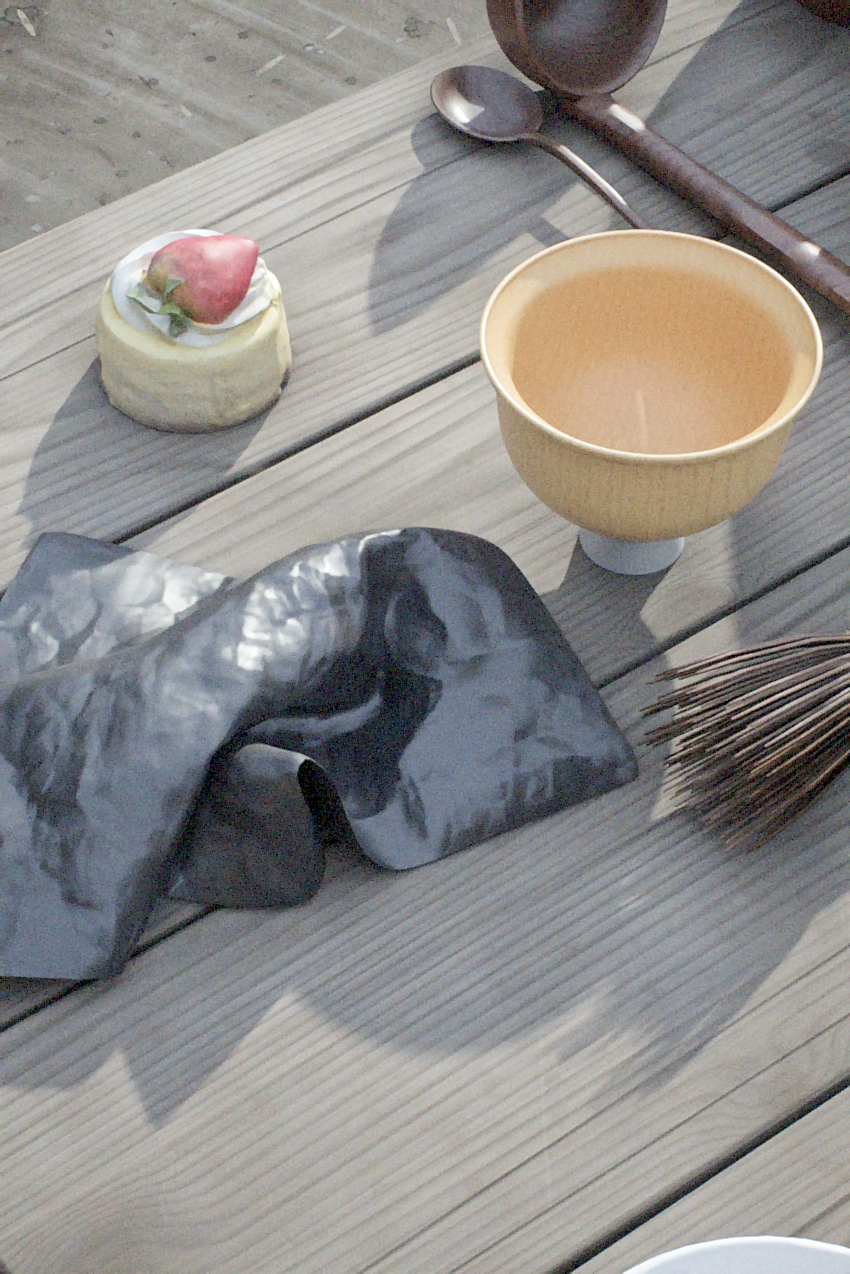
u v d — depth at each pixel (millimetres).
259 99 2428
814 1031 1114
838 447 1312
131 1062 1099
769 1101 1094
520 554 1267
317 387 1329
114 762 1121
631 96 1464
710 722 1209
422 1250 1051
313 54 2466
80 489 1286
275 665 1143
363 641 1178
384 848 1161
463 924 1142
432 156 1432
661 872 1160
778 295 1224
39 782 1133
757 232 1372
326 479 1293
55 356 1338
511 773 1170
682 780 1179
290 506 1282
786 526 1280
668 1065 1103
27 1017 1119
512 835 1170
